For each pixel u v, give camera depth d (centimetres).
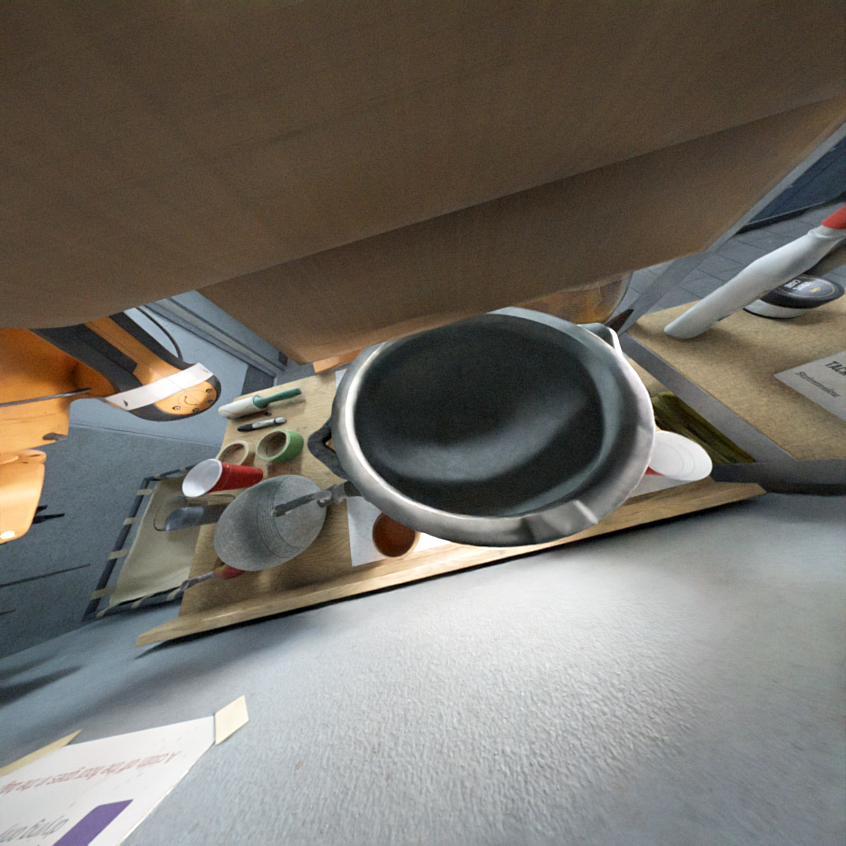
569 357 23.8
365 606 28.4
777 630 12.5
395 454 34.2
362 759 11.5
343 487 34.8
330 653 20.8
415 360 37.6
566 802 8.3
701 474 26.0
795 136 12.7
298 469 46.7
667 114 5.1
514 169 5.5
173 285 6.3
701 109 5.2
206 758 13.7
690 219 16.2
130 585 61.3
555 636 16.1
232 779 12.1
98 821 11.6
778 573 16.5
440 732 11.8
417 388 40.9
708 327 35.9
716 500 28.5
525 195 12.2
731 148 12.5
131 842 10.5
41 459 24.4
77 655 37.7
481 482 32.7
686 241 18.1
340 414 22.0
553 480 26.1
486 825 8.3
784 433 28.7
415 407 41.5
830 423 28.4
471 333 31.6
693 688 10.8
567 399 29.6
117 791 12.9
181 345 121.3
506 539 13.9
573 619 17.2
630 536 28.8
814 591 14.3
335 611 29.2
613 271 19.3
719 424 33.3
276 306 14.7
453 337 33.3
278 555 28.4
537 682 13.1
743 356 35.2
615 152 6.0
